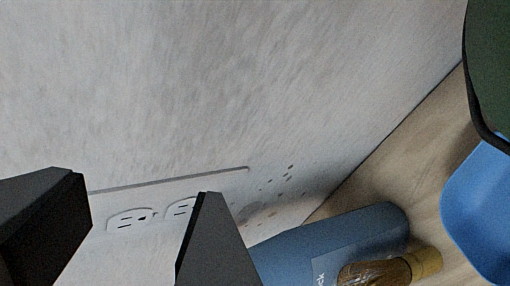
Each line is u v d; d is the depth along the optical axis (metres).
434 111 0.356
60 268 0.096
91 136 0.211
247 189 0.364
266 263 0.317
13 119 0.187
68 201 0.097
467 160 0.300
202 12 0.174
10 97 0.177
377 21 0.233
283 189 0.405
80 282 0.383
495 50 0.148
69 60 0.170
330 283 0.363
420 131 0.372
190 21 0.175
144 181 0.272
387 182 0.419
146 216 0.307
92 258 0.346
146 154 0.246
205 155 0.278
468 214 0.346
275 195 0.410
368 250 0.378
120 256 0.370
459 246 0.330
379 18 0.232
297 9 0.196
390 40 0.257
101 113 0.200
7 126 0.189
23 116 0.187
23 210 0.085
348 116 0.326
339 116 0.318
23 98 0.179
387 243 0.395
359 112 0.329
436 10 0.251
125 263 0.391
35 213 0.088
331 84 0.271
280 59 0.224
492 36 0.148
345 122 0.333
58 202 0.093
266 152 0.316
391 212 0.403
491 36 0.148
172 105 0.217
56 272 0.094
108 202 0.266
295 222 0.536
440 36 0.281
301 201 0.466
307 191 0.444
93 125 0.205
